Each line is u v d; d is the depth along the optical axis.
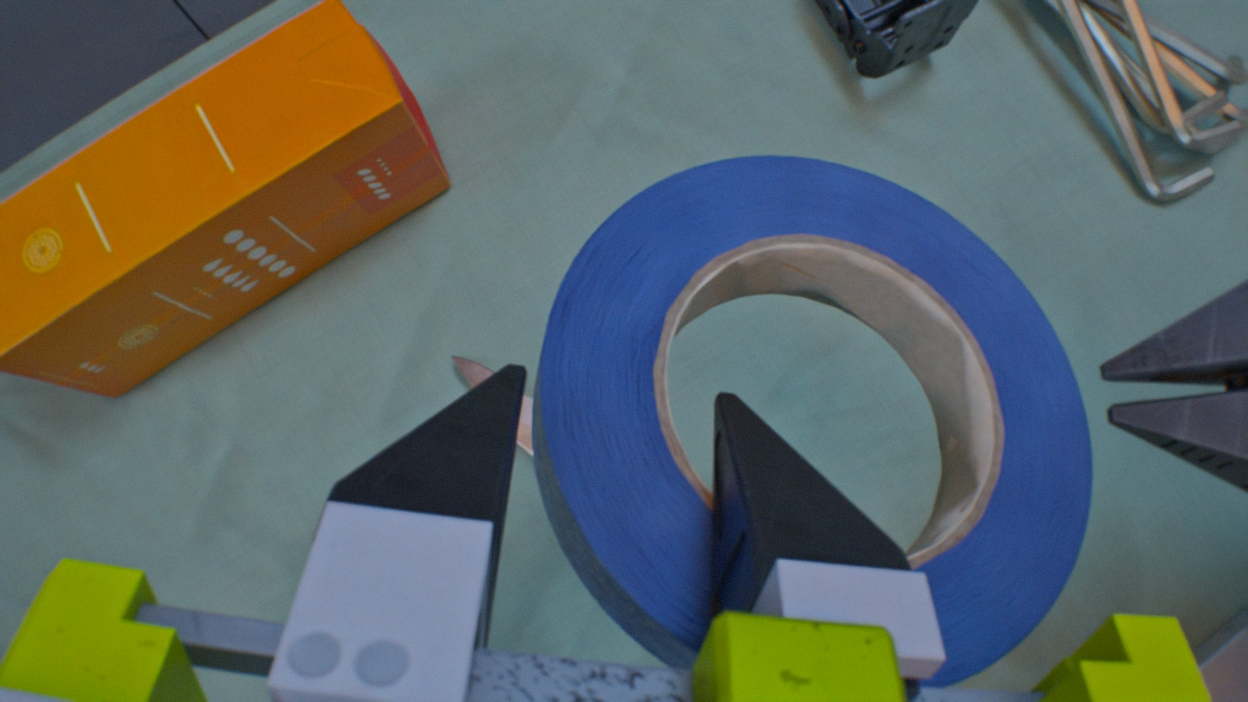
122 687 0.100
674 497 0.169
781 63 0.429
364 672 0.098
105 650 0.103
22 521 0.386
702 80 0.427
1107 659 0.116
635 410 0.175
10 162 0.900
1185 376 0.193
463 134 0.422
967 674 0.164
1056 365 0.201
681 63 0.429
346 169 0.344
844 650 0.099
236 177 0.319
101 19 0.815
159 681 0.104
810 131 0.422
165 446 0.393
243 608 0.380
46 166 0.420
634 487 0.168
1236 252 0.412
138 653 0.104
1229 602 0.380
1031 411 0.194
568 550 0.179
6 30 0.753
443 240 0.412
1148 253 0.411
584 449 0.169
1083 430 0.194
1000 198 0.416
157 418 0.396
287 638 0.099
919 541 0.197
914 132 0.423
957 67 0.429
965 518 0.179
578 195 0.416
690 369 0.401
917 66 0.429
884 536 0.142
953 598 0.170
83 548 0.384
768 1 0.436
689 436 0.395
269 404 0.397
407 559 0.110
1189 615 0.379
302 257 0.386
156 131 0.323
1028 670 0.375
